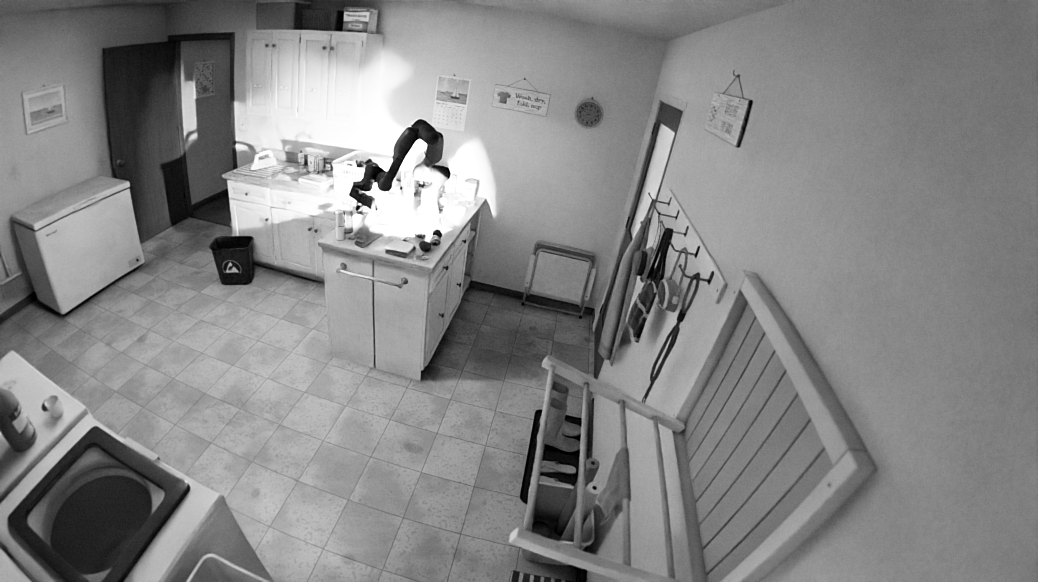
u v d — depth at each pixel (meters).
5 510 0.610
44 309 2.361
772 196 0.980
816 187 0.781
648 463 1.451
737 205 1.199
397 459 2.258
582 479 0.868
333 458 2.160
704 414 1.091
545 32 2.923
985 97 0.344
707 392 1.111
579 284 3.766
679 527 1.039
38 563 0.563
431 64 3.142
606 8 2.035
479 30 2.975
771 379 0.805
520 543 0.688
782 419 0.725
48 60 2.000
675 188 1.970
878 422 0.485
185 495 0.938
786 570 0.566
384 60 3.165
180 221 4.067
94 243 2.596
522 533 0.689
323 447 2.205
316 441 2.228
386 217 2.894
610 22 2.576
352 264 2.491
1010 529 0.223
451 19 2.957
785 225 0.893
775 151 0.994
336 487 2.008
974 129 0.369
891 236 0.536
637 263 1.876
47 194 2.380
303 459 2.101
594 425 2.628
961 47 0.378
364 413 2.495
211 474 1.841
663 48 2.848
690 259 1.552
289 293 3.395
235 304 3.106
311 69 2.956
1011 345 0.290
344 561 1.672
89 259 2.568
